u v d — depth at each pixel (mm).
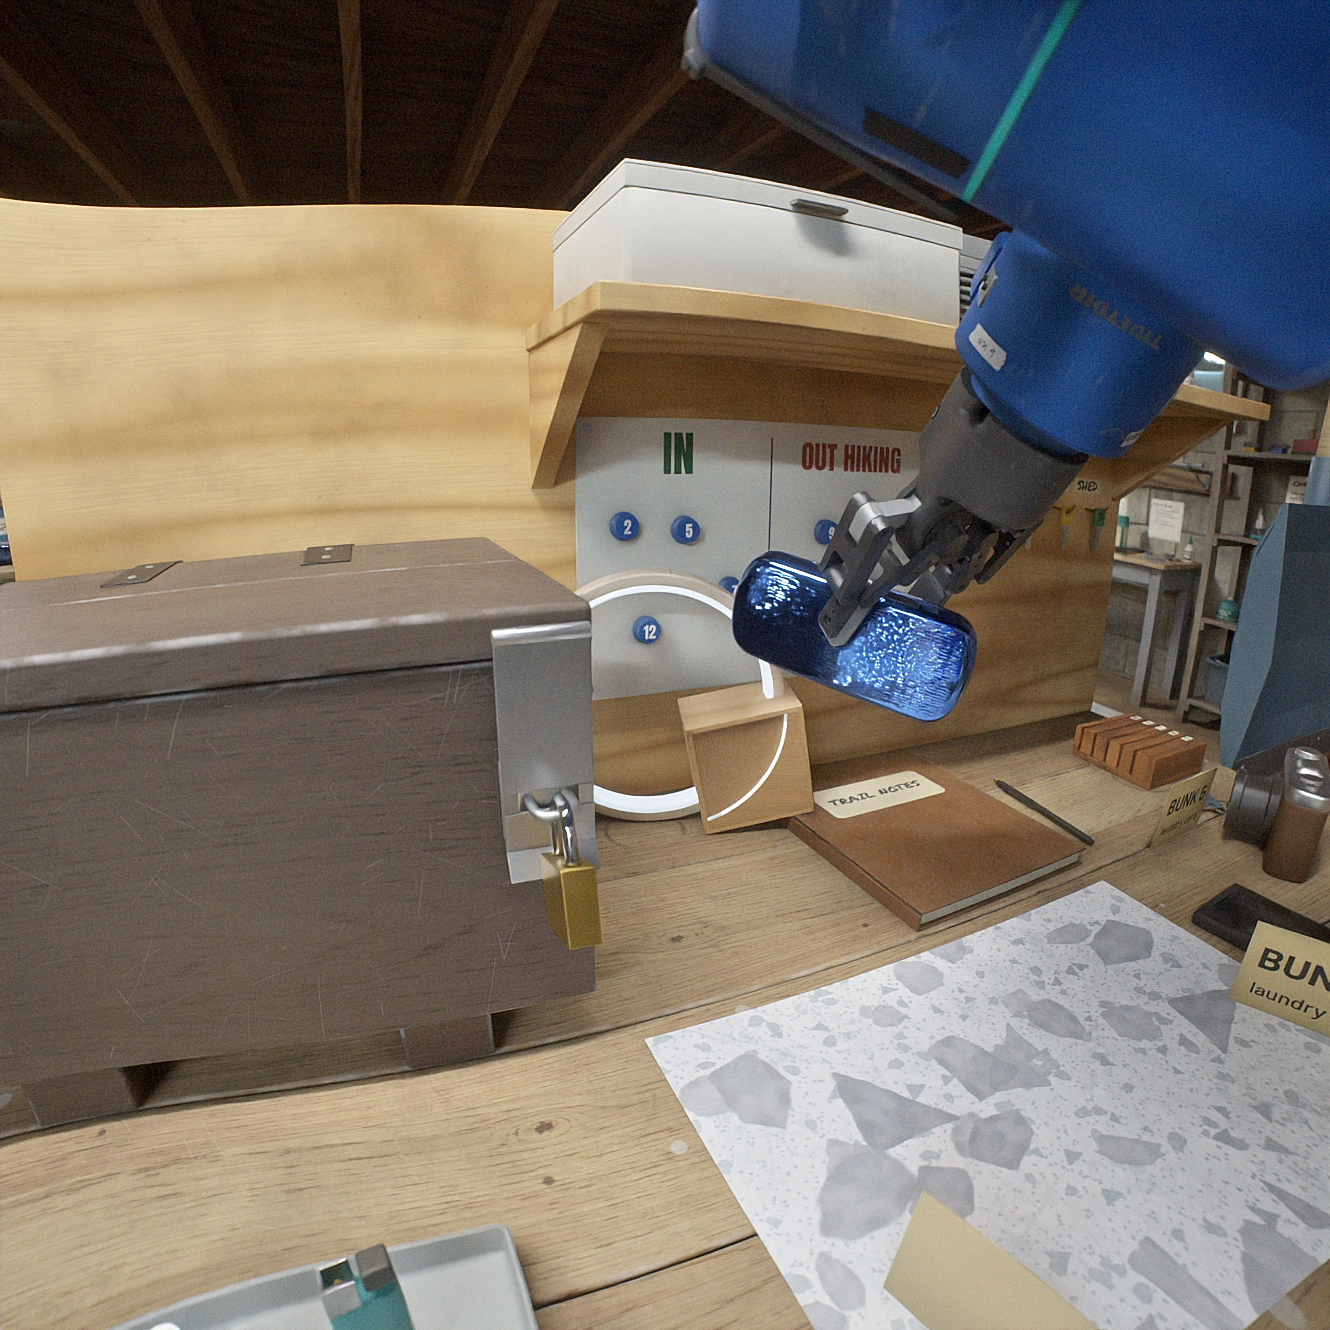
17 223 400
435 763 320
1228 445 2653
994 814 628
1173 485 3216
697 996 441
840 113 175
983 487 324
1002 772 751
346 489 540
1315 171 129
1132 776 712
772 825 653
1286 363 164
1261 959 374
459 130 2228
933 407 708
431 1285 250
